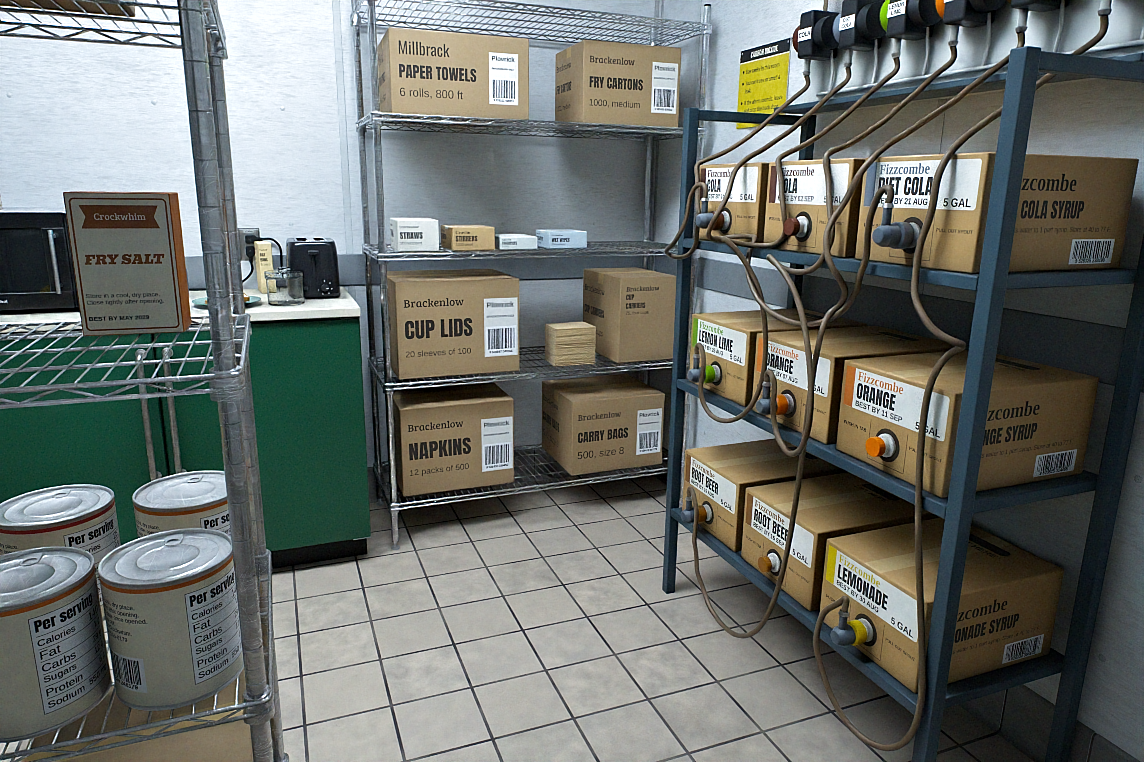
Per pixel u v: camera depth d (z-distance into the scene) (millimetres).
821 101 1986
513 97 2562
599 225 3264
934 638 1434
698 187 2011
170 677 961
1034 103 1666
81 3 992
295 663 2080
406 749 1769
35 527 1081
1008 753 1785
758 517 1985
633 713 1902
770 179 1832
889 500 1960
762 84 2549
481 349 2726
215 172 846
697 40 2909
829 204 1610
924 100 1881
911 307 2023
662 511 3103
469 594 2446
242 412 1309
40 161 2488
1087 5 1481
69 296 2213
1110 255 1444
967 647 1550
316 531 2529
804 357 1763
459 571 2593
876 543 1718
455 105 2505
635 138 3199
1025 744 1792
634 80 2733
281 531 2486
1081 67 1230
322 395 2437
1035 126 1668
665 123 2810
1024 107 1199
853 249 1620
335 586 2483
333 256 2562
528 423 3349
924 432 1416
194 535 1067
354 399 2478
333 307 2394
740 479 2088
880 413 1552
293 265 2519
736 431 2863
